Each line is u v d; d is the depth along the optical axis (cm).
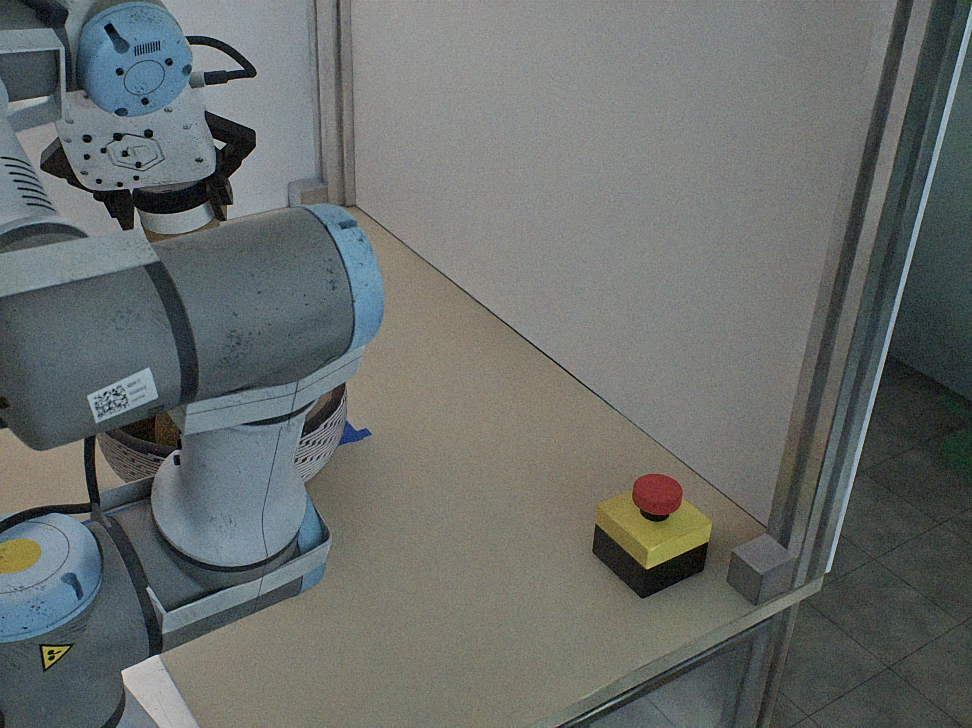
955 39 73.1
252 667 86.6
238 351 51.4
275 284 51.9
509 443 111.7
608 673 87.4
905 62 73.0
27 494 102.5
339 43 144.0
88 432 49.6
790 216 90.1
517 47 114.8
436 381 120.4
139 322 48.6
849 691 194.7
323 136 149.4
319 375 56.8
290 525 68.1
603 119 106.4
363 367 122.2
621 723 187.1
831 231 81.8
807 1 83.2
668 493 93.4
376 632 90.0
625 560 94.6
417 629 90.5
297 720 82.5
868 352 85.2
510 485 106.2
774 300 94.1
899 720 189.9
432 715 83.4
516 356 125.2
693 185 98.6
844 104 82.9
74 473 105.2
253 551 66.5
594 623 91.8
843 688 195.3
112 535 67.8
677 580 95.7
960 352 270.7
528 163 118.7
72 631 64.0
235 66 141.6
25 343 46.3
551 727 84.8
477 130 125.2
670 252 103.5
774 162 90.0
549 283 121.4
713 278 99.6
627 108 103.2
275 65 144.5
